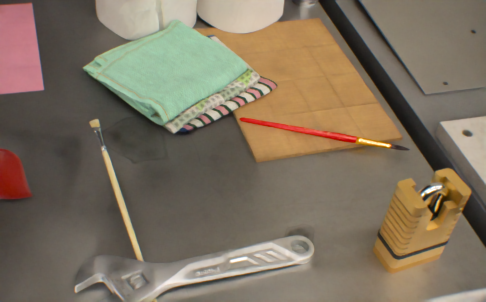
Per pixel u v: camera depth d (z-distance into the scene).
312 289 0.585
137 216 0.625
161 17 0.810
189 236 0.614
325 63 0.823
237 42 0.837
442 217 0.577
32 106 0.721
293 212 0.647
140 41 0.789
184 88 0.709
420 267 0.614
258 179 0.675
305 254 0.600
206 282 0.579
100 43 0.815
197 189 0.657
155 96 0.701
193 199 0.647
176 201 0.643
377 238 0.610
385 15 0.907
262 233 0.625
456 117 0.778
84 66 0.780
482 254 0.632
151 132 0.709
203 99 0.726
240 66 0.749
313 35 0.865
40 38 0.811
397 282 0.599
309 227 0.635
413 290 0.594
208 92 0.722
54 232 0.602
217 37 0.838
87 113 0.721
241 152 0.701
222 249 0.607
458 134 0.726
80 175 0.655
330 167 0.697
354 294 0.585
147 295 0.544
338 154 0.713
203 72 0.740
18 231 0.599
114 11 0.811
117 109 0.731
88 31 0.831
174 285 0.563
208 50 0.766
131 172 0.665
